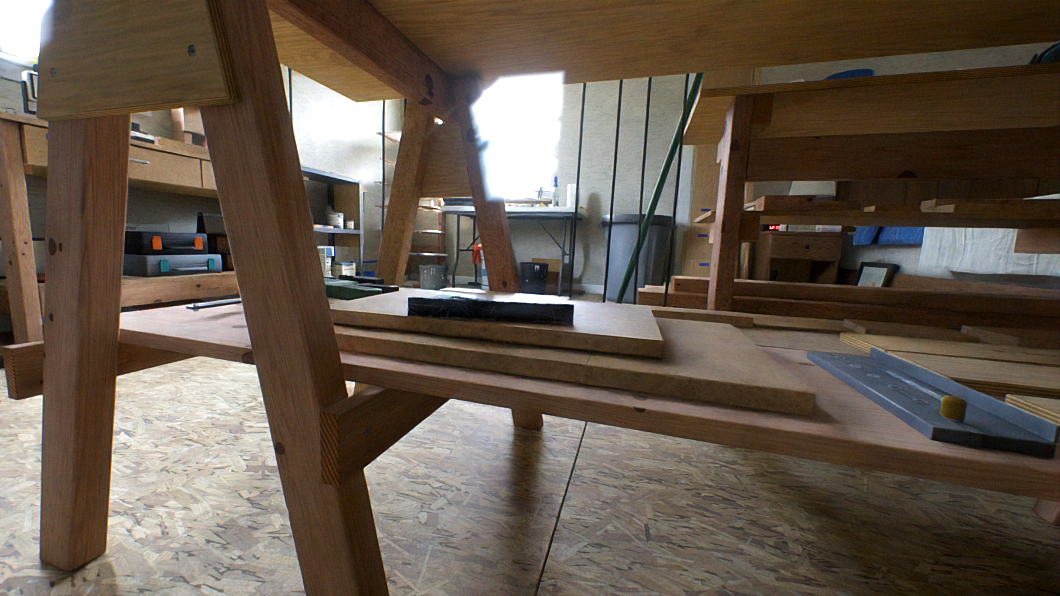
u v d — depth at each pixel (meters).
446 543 0.563
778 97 0.838
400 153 0.942
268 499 0.642
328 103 3.127
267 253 0.334
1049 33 0.636
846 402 0.323
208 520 0.590
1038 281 1.461
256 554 0.531
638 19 0.639
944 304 0.876
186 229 2.213
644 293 1.025
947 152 0.742
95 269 0.428
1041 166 0.704
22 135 1.272
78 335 0.432
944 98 0.811
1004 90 0.763
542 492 0.686
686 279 1.032
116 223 0.433
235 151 0.332
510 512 0.632
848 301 0.929
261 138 0.324
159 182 1.647
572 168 3.561
